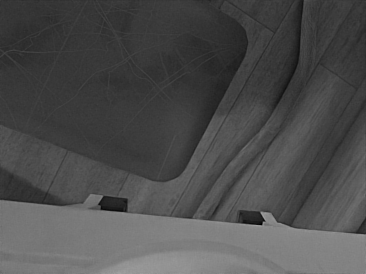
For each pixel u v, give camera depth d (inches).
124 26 7.57
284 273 3.30
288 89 12.44
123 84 7.93
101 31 7.44
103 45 7.54
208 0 10.90
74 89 7.61
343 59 13.11
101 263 2.93
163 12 7.75
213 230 5.01
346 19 12.66
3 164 10.32
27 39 7.02
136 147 8.47
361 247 5.41
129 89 8.01
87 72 7.60
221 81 8.65
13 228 3.98
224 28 8.28
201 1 7.95
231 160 12.85
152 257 2.88
